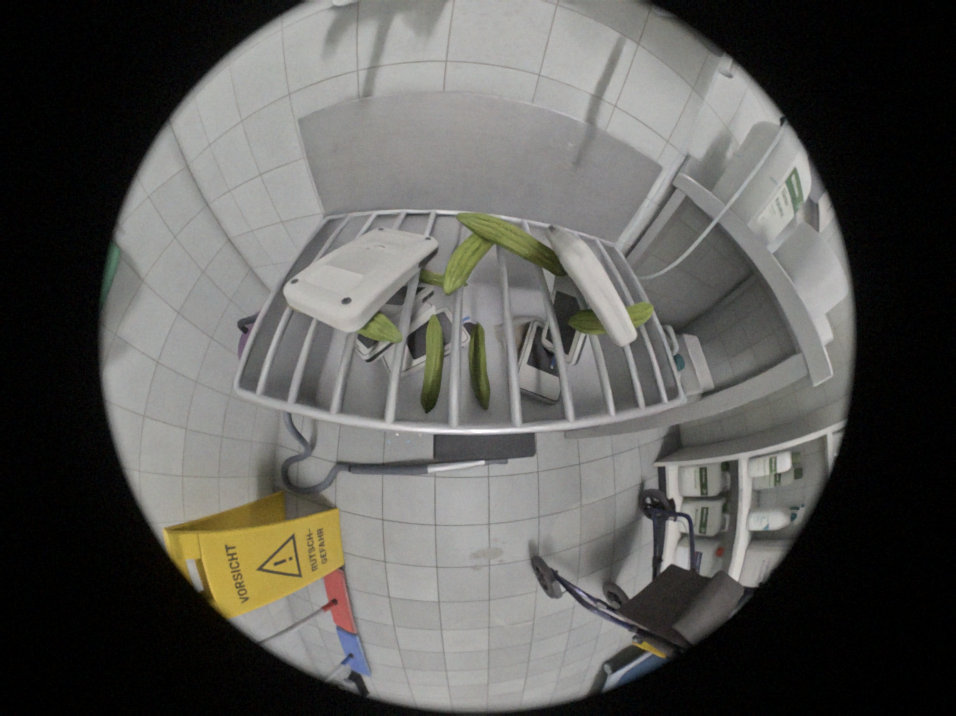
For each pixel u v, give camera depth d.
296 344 0.290
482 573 0.435
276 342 0.183
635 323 0.232
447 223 0.384
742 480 0.204
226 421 0.312
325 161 0.225
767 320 0.309
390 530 0.489
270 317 0.222
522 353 0.429
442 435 0.170
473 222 0.232
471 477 0.638
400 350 0.203
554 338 0.237
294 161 0.215
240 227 0.287
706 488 0.378
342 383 0.178
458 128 0.219
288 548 0.212
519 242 0.255
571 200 0.332
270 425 0.532
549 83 0.148
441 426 0.173
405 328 0.217
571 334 0.351
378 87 0.144
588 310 0.228
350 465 0.569
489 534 0.529
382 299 0.177
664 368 0.273
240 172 0.165
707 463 0.434
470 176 0.301
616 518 0.558
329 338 0.402
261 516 0.262
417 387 0.391
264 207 0.275
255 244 0.358
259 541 0.147
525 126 0.212
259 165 0.180
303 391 0.303
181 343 0.170
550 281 0.532
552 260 0.273
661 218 0.314
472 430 0.174
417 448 0.666
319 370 0.361
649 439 0.757
